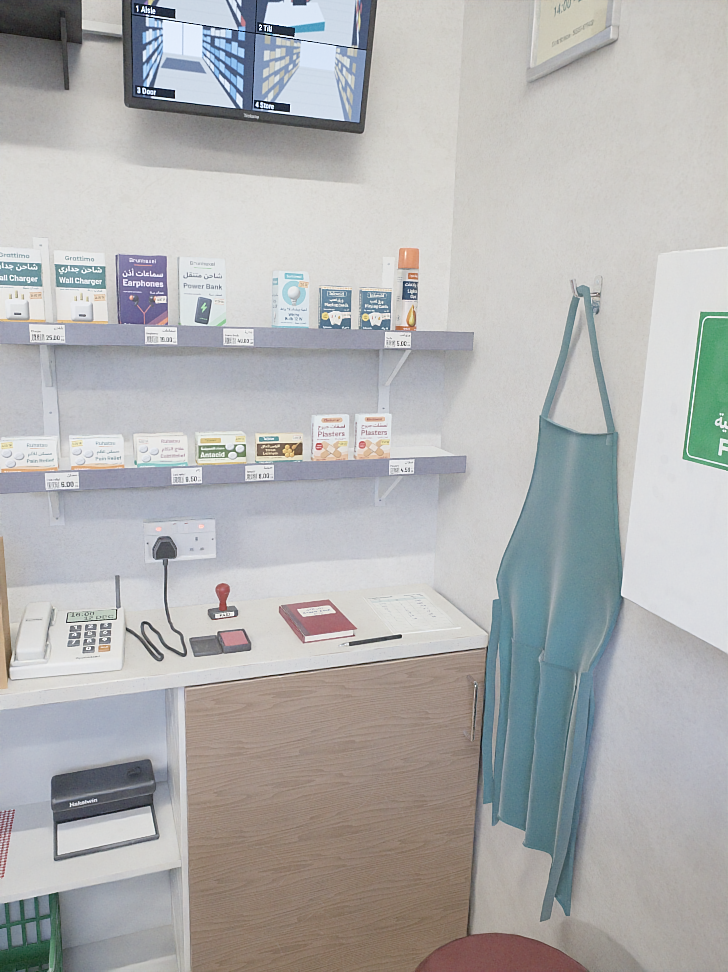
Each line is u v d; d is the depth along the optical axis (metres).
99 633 1.428
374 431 1.591
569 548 1.295
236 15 1.339
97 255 1.340
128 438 1.567
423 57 1.599
